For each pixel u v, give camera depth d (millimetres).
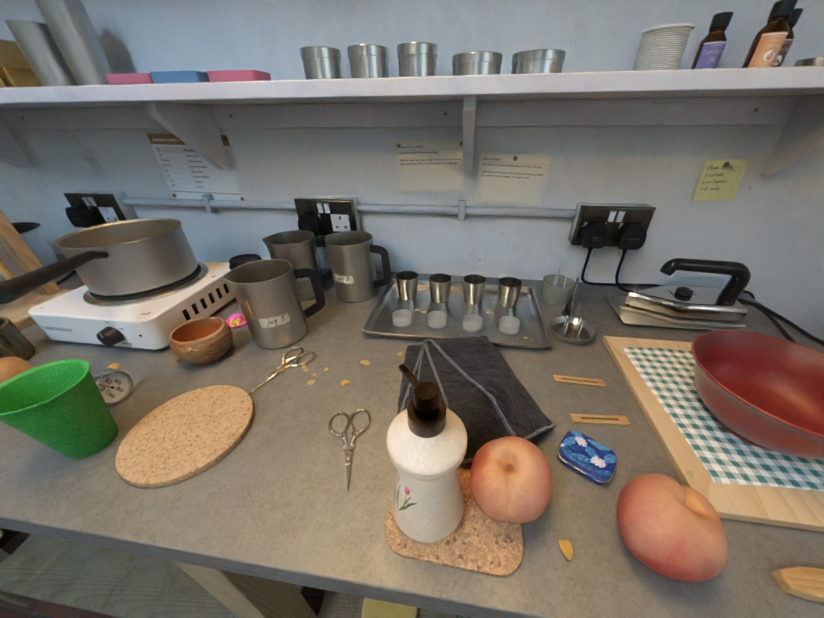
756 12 488
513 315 631
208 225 835
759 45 424
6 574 838
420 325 603
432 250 782
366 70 503
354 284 662
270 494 336
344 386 472
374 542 297
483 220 723
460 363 460
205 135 644
